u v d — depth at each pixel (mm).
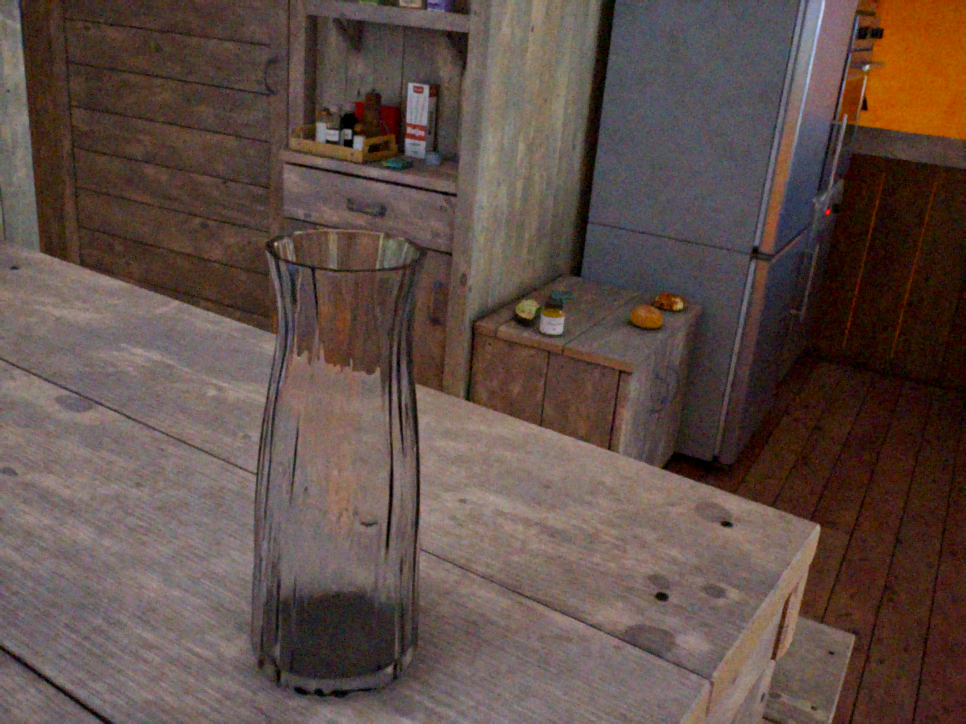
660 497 653
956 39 3729
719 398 3010
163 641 472
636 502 644
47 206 3684
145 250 3423
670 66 2791
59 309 894
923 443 3478
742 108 2730
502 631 501
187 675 451
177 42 3087
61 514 570
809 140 2870
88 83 3323
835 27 2796
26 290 935
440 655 479
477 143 2388
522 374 2571
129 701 432
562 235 3015
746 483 3067
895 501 3039
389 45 2793
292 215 2777
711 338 2966
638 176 2929
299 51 2873
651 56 2808
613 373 2443
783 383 3920
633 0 2787
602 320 2693
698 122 2799
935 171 3814
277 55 2915
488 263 2592
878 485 3133
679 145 2844
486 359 2611
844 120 3109
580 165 3007
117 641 469
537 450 704
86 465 626
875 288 4045
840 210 4022
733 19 2674
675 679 477
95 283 972
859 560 2690
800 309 3620
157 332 860
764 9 2629
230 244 3225
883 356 4108
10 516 563
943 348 3986
